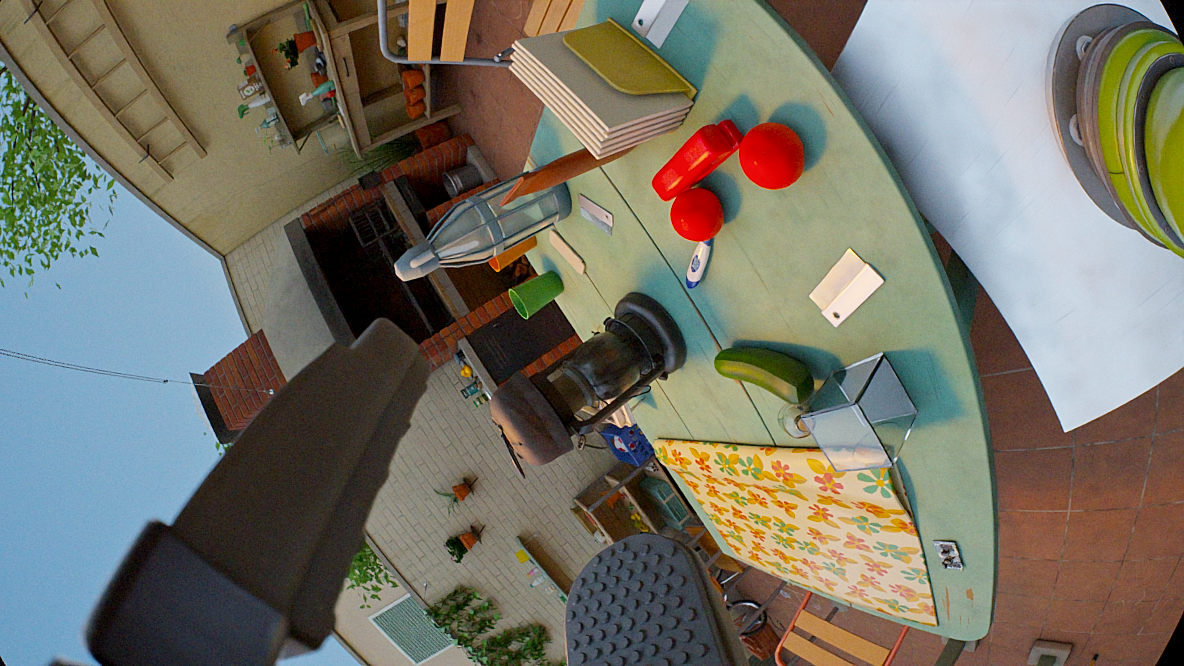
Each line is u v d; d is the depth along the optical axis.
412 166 2.499
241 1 0.959
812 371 0.391
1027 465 0.585
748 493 0.650
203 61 1.071
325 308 2.154
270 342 2.231
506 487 3.002
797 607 2.424
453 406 3.002
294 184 2.565
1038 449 0.544
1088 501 0.354
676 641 0.059
